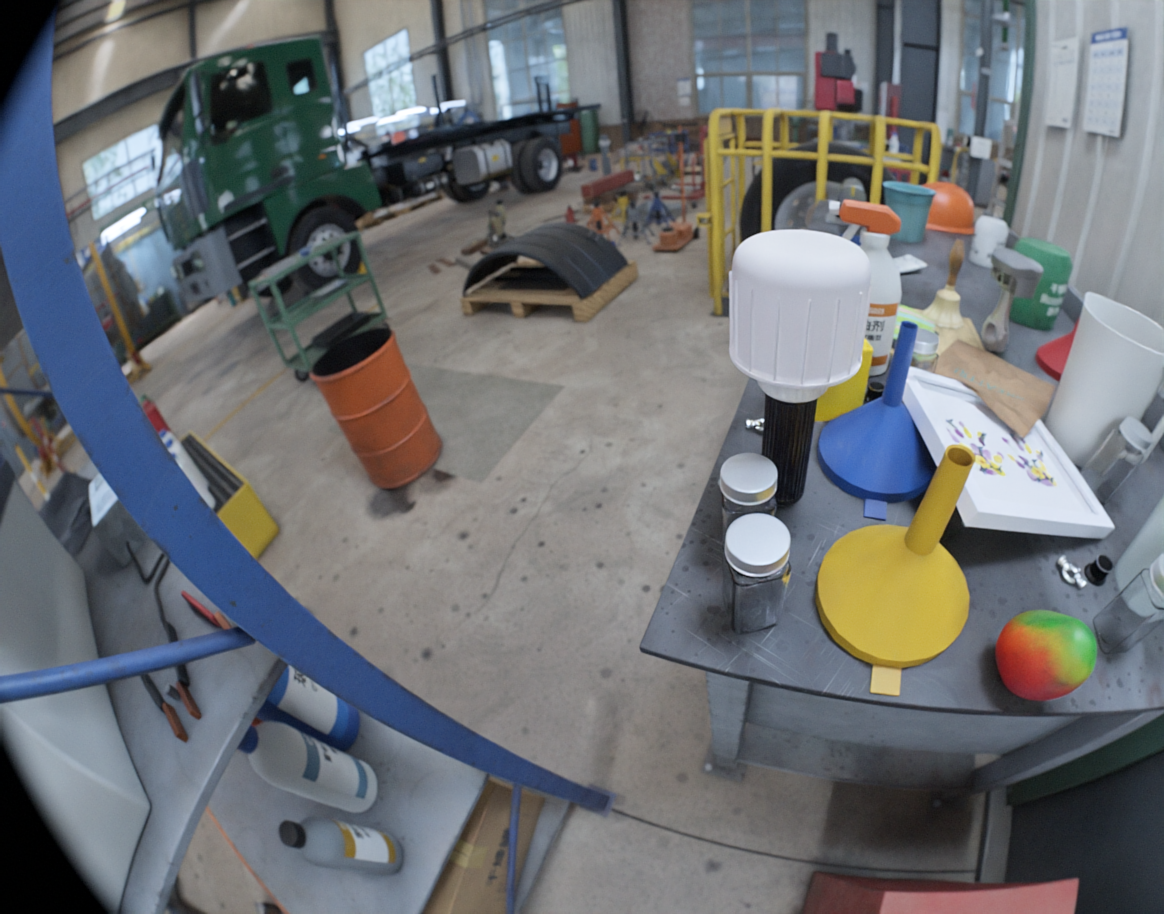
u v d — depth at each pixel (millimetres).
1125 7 422
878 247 525
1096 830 371
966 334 724
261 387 2478
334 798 324
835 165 2145
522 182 7089
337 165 3486
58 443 1999
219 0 5192
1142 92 495
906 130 5203
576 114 8447
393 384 1489
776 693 568
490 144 5868
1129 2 399
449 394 2186
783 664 321
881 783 683
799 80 11137
